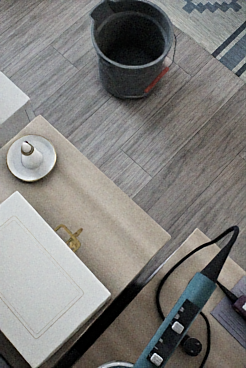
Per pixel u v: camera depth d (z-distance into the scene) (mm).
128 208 834
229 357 956
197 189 1860
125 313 973
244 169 1895
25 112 1028
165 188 1855
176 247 1784
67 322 655
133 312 974
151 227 825
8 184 837
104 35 1868
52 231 694
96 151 1889
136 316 972
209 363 950
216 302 988
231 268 1012
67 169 851
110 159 1881
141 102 1966
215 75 2022
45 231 693
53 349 644
